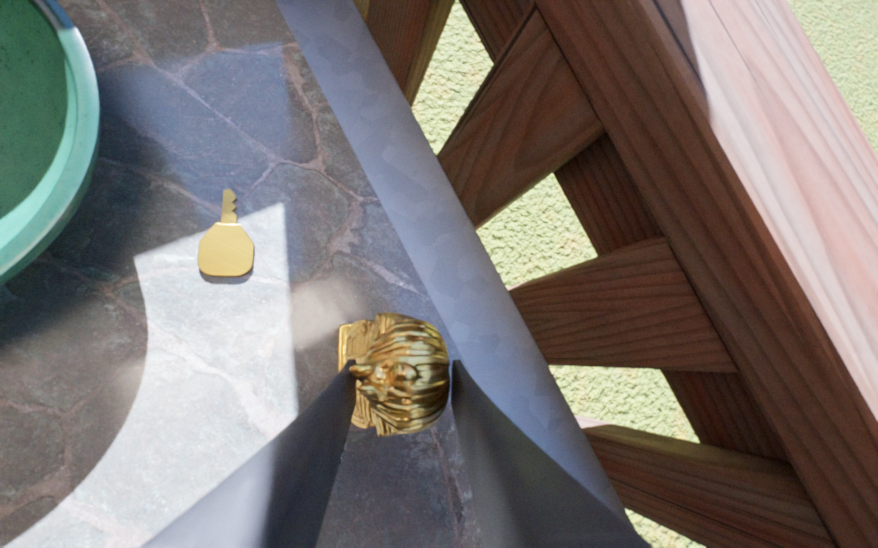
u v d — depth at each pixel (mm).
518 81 210
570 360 283
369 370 126
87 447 172
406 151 253
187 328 192
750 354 161
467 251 252
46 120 172
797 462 164
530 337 253
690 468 225
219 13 230
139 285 190
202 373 190
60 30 156
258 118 224
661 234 192
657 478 256
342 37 255
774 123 148
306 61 240
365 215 232
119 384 180
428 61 298
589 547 56
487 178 273
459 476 218
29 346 172
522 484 71
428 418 132
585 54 166
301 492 74
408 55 291
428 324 149
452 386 152
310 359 207
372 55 259
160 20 218
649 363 217
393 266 231
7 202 168
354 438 205
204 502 64
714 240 153
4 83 175
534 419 242
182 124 211
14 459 164
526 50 196
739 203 140
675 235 166
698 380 220
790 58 161
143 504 173
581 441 249
